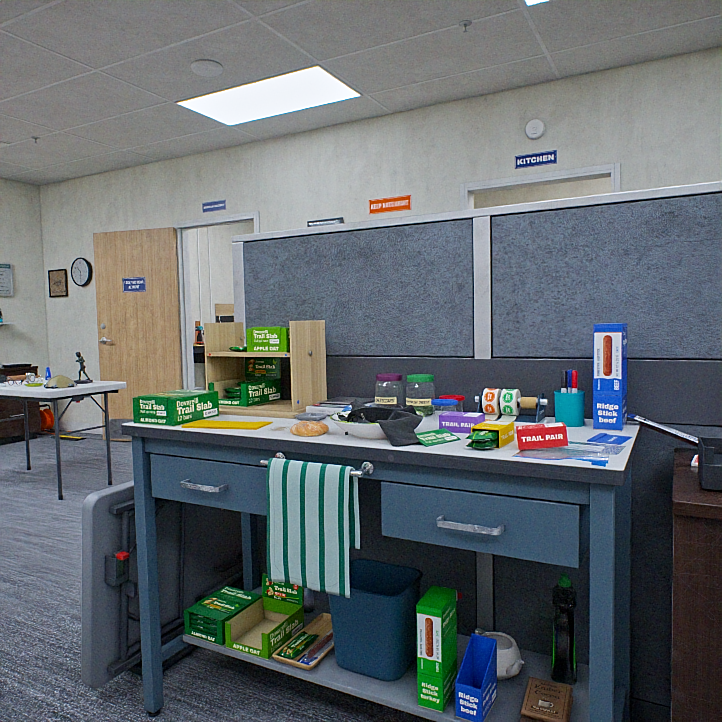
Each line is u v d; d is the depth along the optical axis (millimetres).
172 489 1635
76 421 6490
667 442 1513
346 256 1918
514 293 1671
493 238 1689
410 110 4432
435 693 1431
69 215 6324
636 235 1516
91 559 1753
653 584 1550
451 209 4332
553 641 1530
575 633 1653
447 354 1777
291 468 1355
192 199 5498
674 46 3485
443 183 4348
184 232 5654
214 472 1558
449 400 1596
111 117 4458
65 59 3482
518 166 4084
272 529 1387
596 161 3852
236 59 3531
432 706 1437
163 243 5576
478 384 1735
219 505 1557
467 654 1469
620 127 3772
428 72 3776
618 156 3789
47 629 2244
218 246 7626
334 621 1609
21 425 5947
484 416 1465
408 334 1833
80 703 1799
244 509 1518
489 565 1755
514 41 3378
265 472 1478
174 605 2076
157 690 1728
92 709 1769
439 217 1758
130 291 5707
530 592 1705
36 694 1847
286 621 1745
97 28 3128
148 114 4417
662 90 3649
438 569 1836
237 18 3057
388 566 1717
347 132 4693
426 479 1273
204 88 3954
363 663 1578
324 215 4841
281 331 1782
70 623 2286
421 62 3627
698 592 1079
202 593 2184
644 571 1558
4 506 3812
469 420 1421
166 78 3780
